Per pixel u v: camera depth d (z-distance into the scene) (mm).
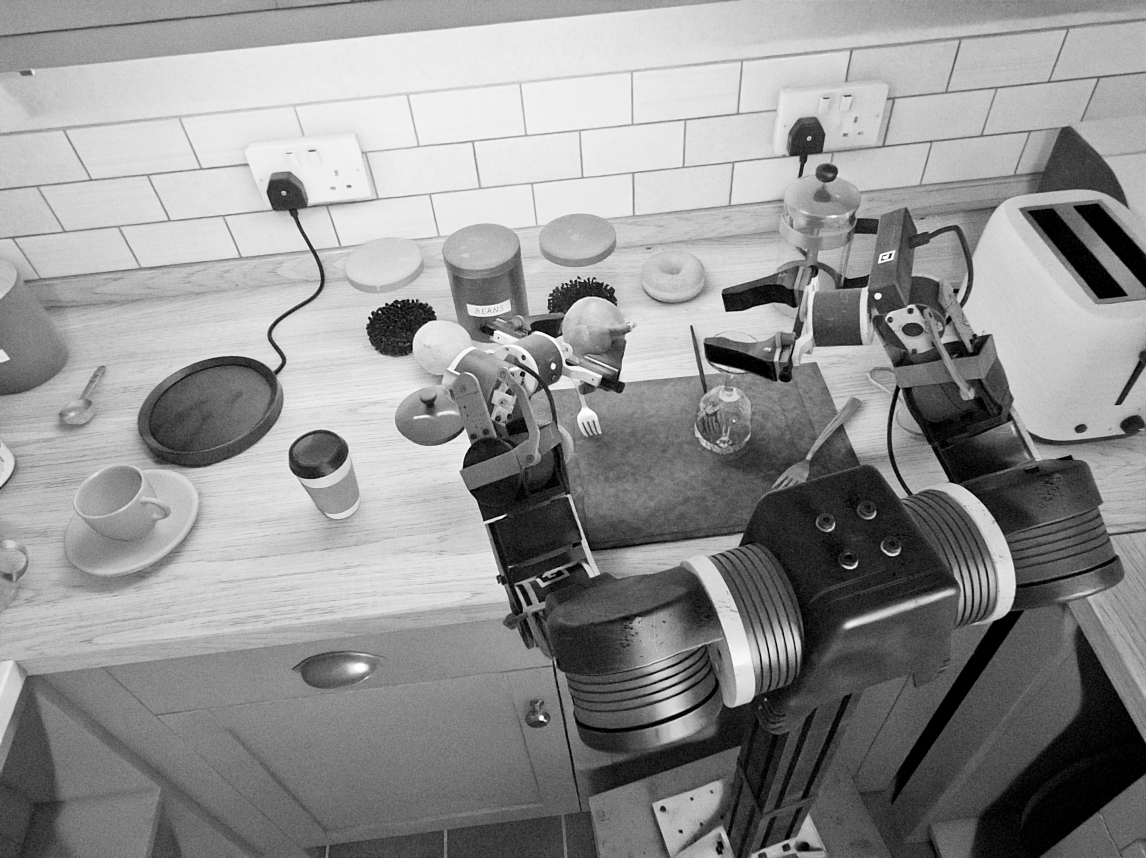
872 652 536
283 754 1193
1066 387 920
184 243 1217
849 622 495
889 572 515
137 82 1051
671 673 515
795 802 845
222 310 1247
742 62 1111
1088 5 1110
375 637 958
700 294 1214
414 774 1303
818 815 1135
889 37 1113
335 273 1277
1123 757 1250
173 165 1126
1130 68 1173
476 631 973
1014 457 764
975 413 789
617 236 1282
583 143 1167
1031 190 1302
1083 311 870
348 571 923
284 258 1247
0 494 1025
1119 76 1180
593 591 572
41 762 1067
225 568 935
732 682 530
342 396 1110
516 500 739
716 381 1087
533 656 1035
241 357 1140
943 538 552
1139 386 916
